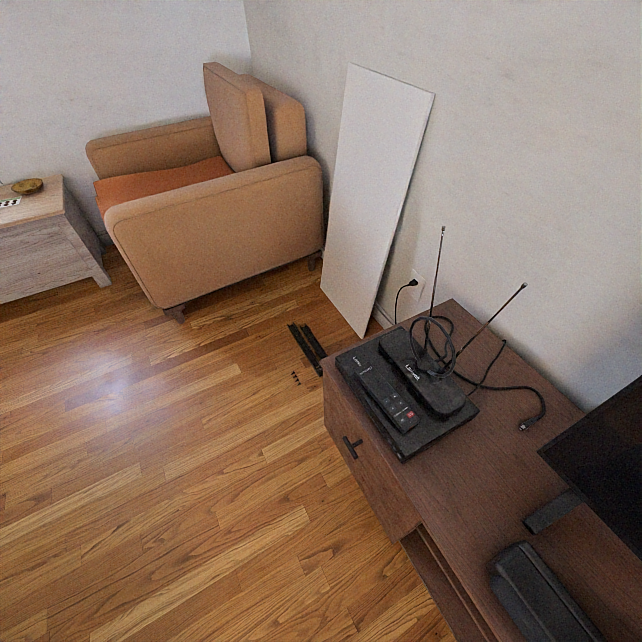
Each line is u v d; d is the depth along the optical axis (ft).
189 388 4.387
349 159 3.877
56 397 4.334
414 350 2.402
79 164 5.504
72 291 5.686
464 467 2.125
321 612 2.889
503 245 2.659
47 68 4.611
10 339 5.002
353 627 2.821
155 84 5.293
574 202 2.085
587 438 1.627
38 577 3.086
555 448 1.831
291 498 3.490
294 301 5.429
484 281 2.974
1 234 4.529
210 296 5.543
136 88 5.213
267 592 2.985
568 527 1.898
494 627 1.627
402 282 4.155
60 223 4.783
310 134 4.832
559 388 2.699
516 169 2.333
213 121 5.076
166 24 4.896
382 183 3.490
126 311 5.347
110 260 6.239
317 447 3.840
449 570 2.241
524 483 2.056
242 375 4.506
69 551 3.216
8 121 4.770
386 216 3.584
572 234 2.166
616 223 1.930
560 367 2.618
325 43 3.713
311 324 5.092
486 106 2.353
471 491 2.031
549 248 2.336
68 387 4.431
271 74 5.226
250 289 5.639
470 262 3.036
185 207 3.840
